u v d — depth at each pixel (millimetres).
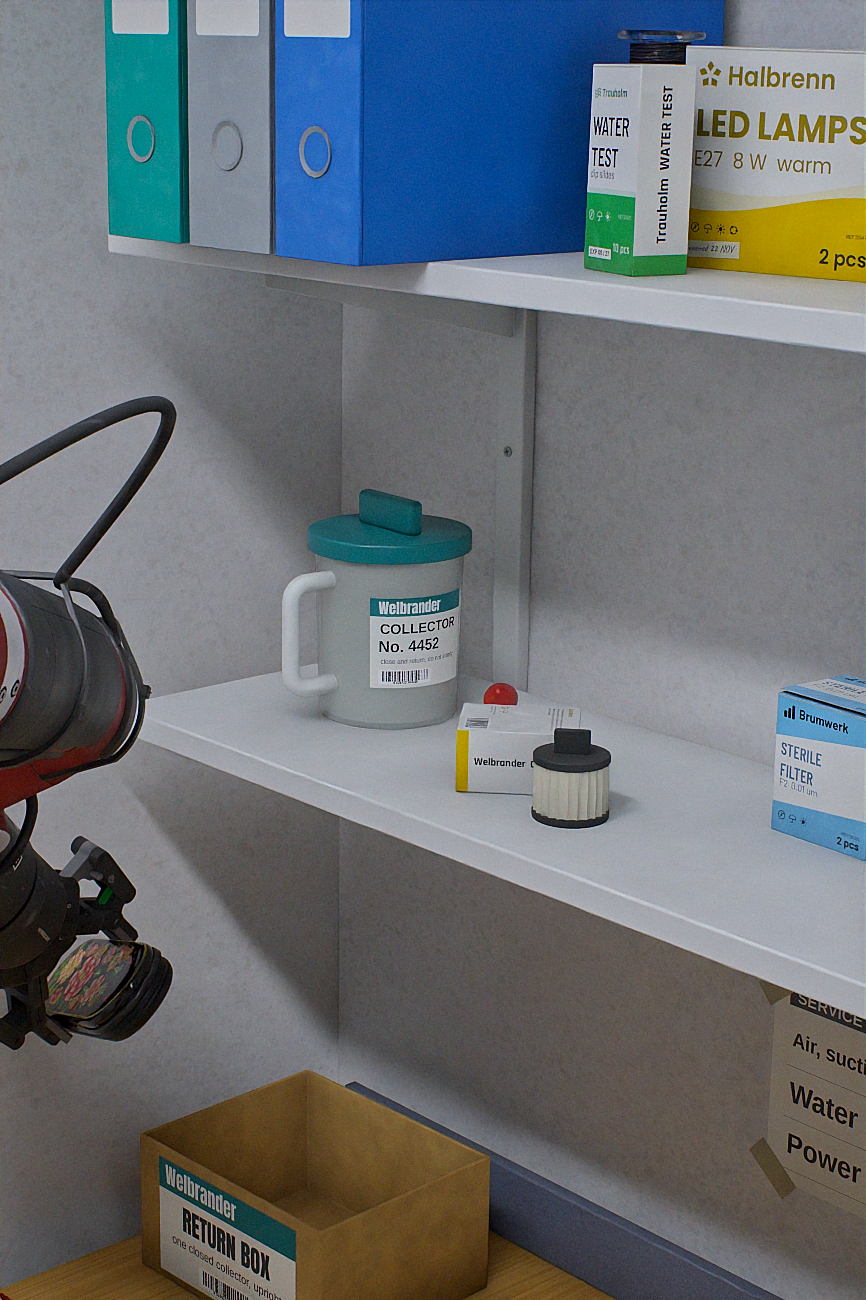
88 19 1572
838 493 1450
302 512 1788
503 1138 1791
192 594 1732
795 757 1359
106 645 1191
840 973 1171
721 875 1306
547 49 1334
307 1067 1911
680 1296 1634
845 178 1229
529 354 1619
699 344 1514
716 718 1556
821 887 1290
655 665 1590
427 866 1806
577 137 1364
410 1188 1739
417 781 1462
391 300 1538
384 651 1552
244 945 1837
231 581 1754
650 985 1644
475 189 1319
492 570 1696
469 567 1714
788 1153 1570
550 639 1663
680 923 1245
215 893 1806
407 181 1285
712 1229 1638
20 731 1057
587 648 1636
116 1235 1807
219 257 1449
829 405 1444
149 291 1651
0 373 1581
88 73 1581
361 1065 1910
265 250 1334
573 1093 1723
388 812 1414
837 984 1171
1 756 1092
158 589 1709
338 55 1259
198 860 1787
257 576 1770
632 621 1599
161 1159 1682
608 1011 1681
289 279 1477
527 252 1356
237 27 1319
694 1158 1640
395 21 1257
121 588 1686
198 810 1777
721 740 1556
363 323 1757
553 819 1380
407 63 1268
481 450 1684
